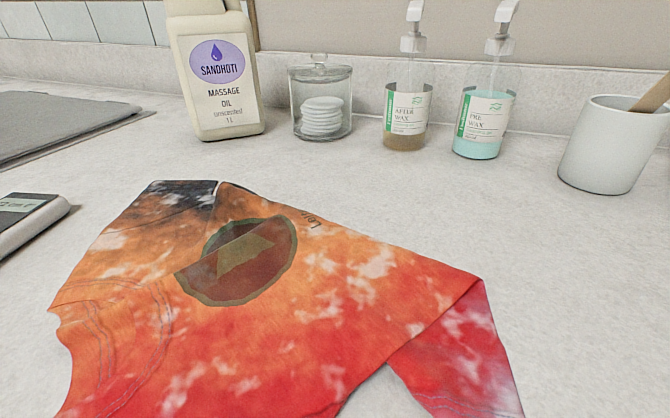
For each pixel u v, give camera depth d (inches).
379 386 7.02
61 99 23.74
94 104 22.59
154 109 23.65
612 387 6.94
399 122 16.12
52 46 28.73
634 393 6.84
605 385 6.98
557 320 8.35
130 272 9.83
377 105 21.24
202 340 7.89
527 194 13.41
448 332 7.94
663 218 11.92
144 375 7.19
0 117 20.47
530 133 18.82
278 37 21.79
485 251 10.55
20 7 28.03
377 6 18.77
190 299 8.63
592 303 8.78
